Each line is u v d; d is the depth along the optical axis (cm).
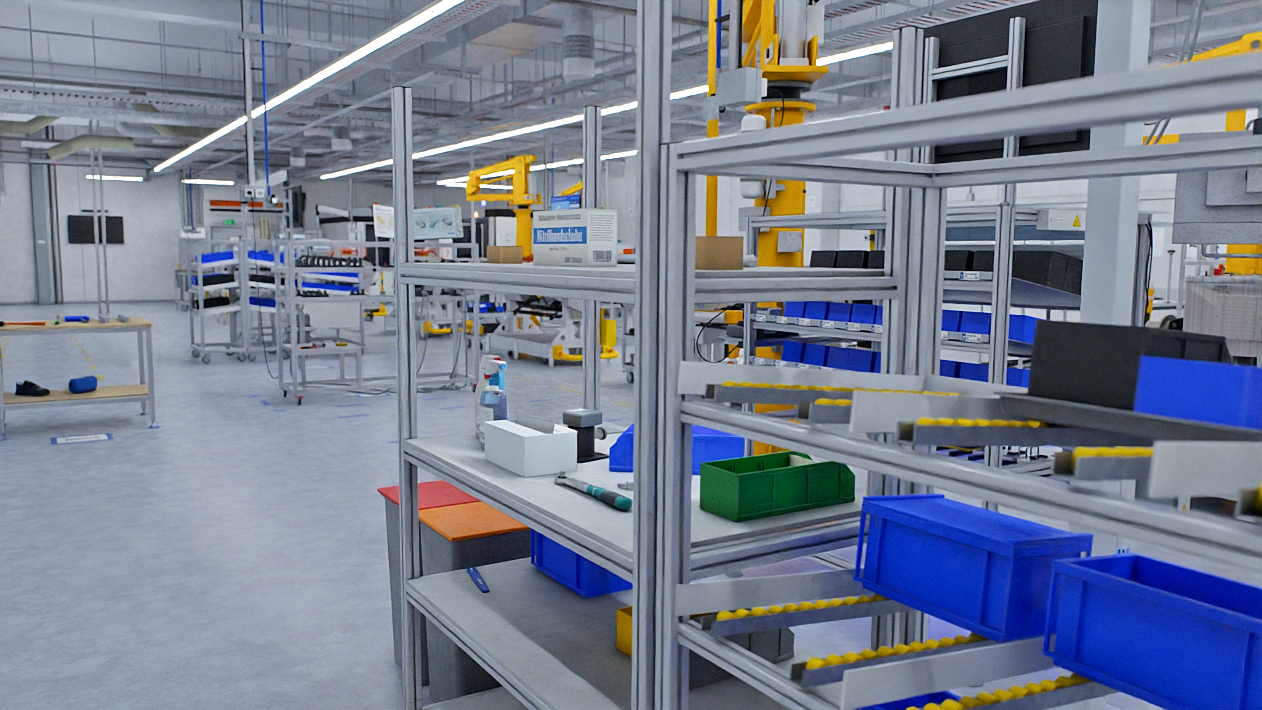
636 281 152.4
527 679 197.1
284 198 1440.5
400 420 252.7
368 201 2822.1
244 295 1193.3
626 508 183.0
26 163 2178.6
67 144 1970.8
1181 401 106.2
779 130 122.2
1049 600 134.8
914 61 177.0
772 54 448.4
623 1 928.9
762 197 480.8
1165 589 139.7
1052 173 151.8
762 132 124.9
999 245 302.6
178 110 2165.2
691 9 1234.3
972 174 165.8
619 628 211.3
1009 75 361.9
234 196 2596.4
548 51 1429.8
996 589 143.2
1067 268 327.9
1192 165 133.7
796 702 128.5
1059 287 326.5
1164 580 139.9
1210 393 103.6
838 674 128.5
